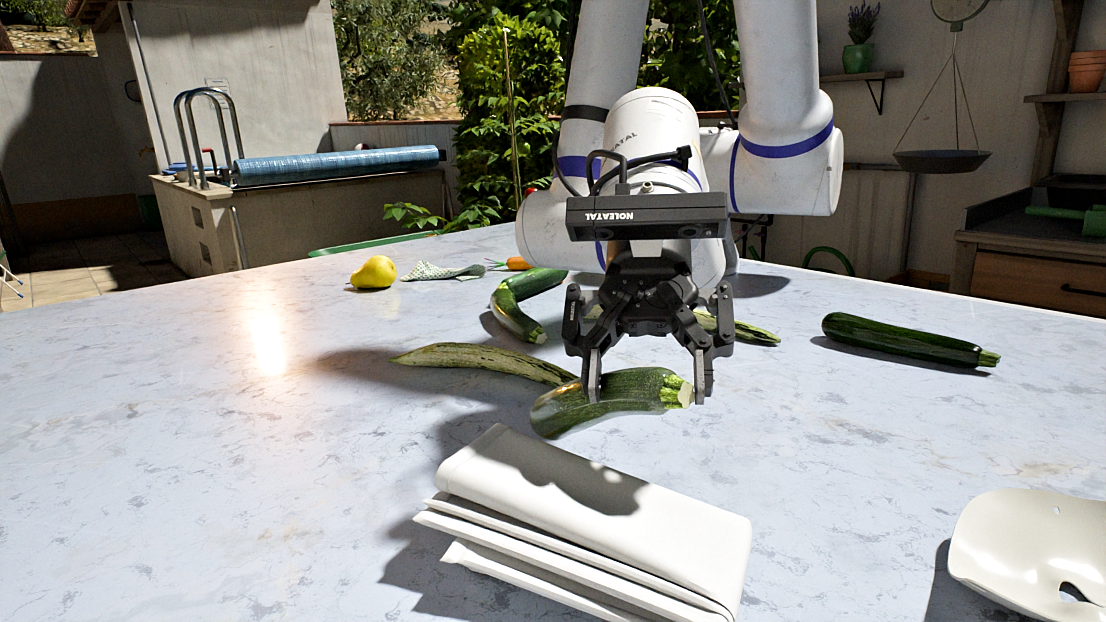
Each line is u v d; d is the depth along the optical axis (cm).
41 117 708.3
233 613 45.9
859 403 72.3
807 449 63.4
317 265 152.9
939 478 57.8
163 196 550.6
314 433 71.3
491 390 80.1
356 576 48.9
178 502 59.7
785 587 45.8
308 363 91.8
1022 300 165.2
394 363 90.3
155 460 67.3
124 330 110.8
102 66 732.7
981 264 170.5
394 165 452.0
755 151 110.5
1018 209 198.7
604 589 41.6
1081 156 197.9
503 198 421.3
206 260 468.5
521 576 43.4
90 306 126.7
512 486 47.5
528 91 379.4
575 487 49.9
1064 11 183.7
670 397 45.6
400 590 47.2
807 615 43.3
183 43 578.2
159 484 62.8
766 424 68.6
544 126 281.0
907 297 108.5
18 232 649.7
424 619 44.4
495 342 96.6
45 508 59.9
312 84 654.0
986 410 69.5
